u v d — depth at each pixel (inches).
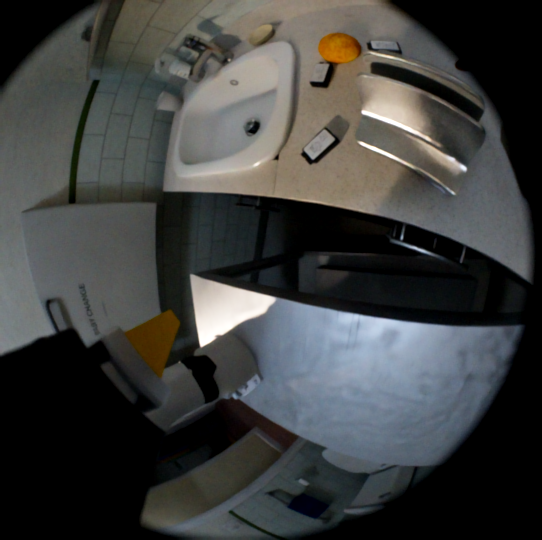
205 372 11.39
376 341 6.65
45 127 9.15
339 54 4.17
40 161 10.99
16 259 11.18
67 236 15.55
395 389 5.29
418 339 4.89
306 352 9.94
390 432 4.41
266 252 53.08
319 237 40.27
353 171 6.80
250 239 48.36
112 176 20.68
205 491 24.79
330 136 6.74
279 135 8.88
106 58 7.45
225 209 39.03
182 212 31.85
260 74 11.01
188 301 39.33
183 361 12.20
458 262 4.99
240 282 15.98
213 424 97.62
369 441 5.35
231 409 87.04
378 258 26.03
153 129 22.18
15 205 9.56
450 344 3.35
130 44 6.79
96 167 18.28
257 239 50.31
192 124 18.75
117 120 17.37
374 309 7.66
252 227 47.43
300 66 6.76
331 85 6.03
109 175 20.27
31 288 13.88
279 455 49.83
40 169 11.48
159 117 21.86
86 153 16.23
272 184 10.42
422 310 5.88
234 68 10.56
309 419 9.69
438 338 4.00
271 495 13.22
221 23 6.42
